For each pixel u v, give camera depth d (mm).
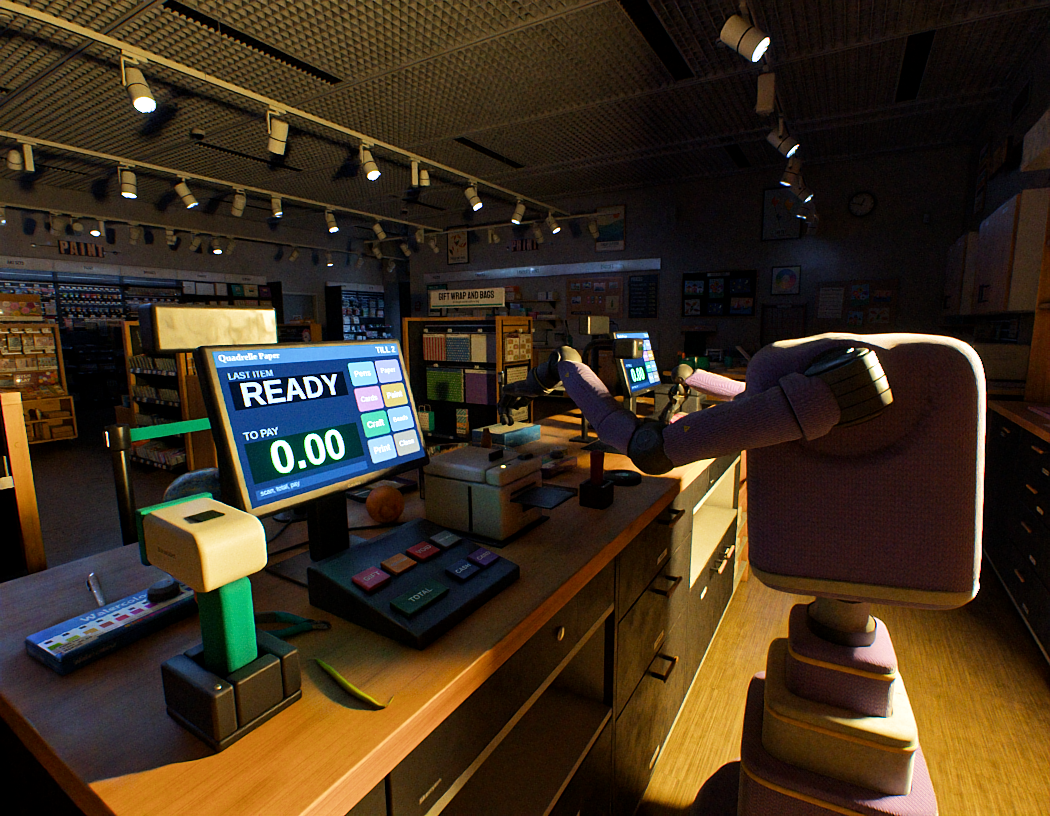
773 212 7635
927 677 1964
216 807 429
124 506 2000
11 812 604
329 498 863
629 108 5435
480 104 5335
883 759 958
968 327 5586
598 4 3714
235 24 3865
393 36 4064
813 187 7347
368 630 685
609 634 1087
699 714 1788
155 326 718
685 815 1414
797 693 1048
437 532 884
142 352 4855
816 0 3605
